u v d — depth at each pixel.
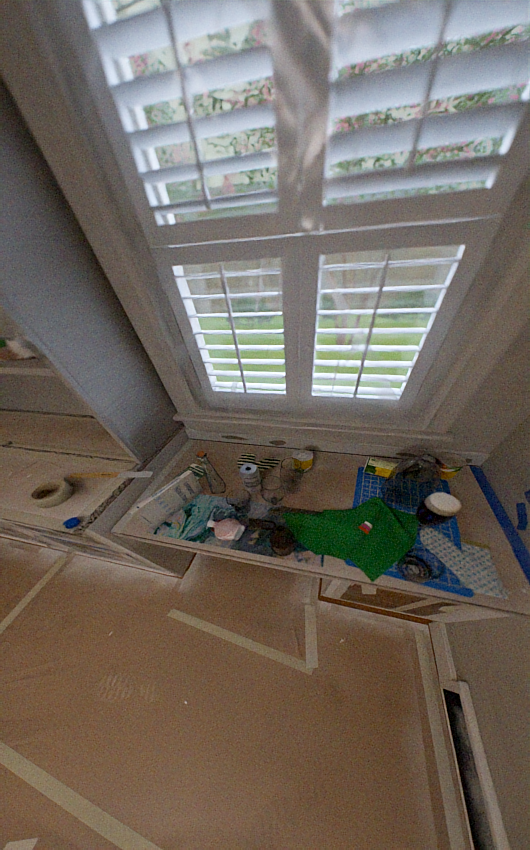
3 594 1.337
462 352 0.634
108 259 0.635
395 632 1.101
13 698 1.008
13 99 0.457
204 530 0.797
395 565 0.672
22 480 0.888
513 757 0.636
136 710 0.959
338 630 1.119
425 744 0.851
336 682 0.986
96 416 0.728
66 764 0.865
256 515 0.830
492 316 0.561
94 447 1.020
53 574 1.406
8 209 0.472
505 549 0.690
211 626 1.160
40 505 0.759
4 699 1.007
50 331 0.570
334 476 0.951
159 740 0.895
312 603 1.210
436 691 0.949
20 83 0.433
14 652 1.130
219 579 1.328
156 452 0.994
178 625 1.173
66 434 1.114
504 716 0.680
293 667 1.028
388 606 0.977
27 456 1.001
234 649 1.089
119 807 0.790
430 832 0.724
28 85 0.434
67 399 1.180
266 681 1.001
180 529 0.806
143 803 0.793
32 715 0.966
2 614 1.259
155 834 0.749
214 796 0.795
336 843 0.720
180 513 0.857
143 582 1.341
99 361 0.698
